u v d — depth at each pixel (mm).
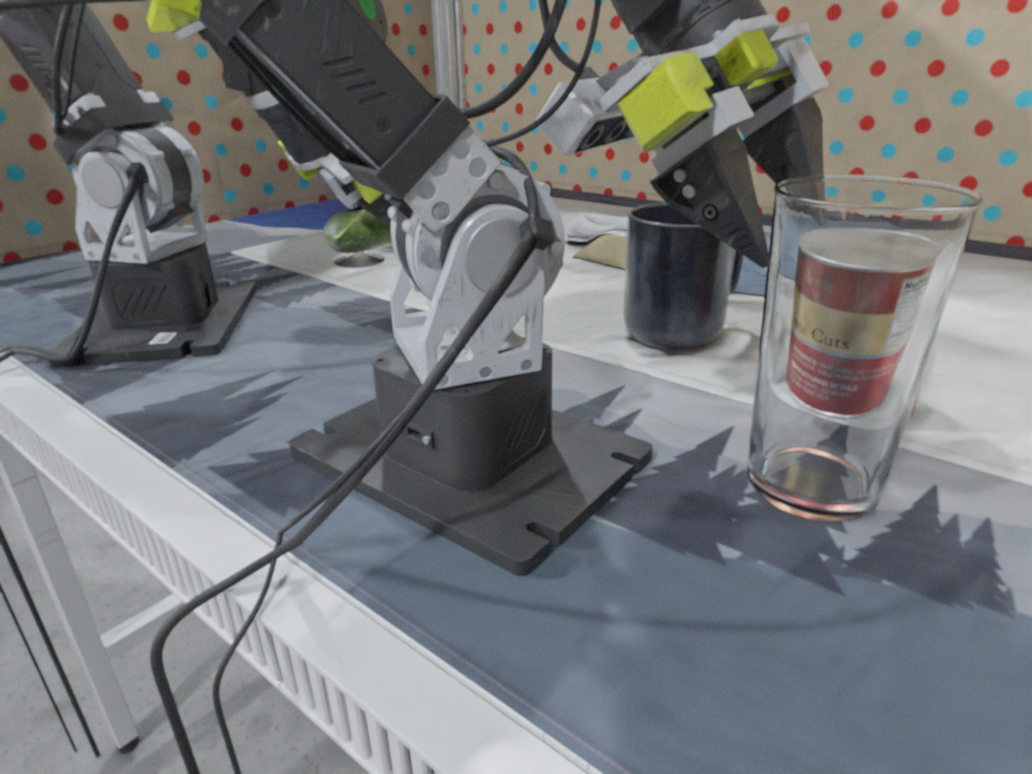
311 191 1105
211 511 359
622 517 345
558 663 262
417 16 1178
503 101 303
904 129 846
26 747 1082
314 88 263
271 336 578
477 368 333
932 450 397
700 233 479
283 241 877
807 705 244
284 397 473
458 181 294
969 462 385
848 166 900
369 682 259
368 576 308
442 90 1247
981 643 269
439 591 299
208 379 501
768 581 302
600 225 815
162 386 492
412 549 325
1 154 777
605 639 273
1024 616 281
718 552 320
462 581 304
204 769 1044
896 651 266
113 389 488
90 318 501
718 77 310
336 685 261
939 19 786
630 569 310
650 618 283
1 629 1309
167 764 1053
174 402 468
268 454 405
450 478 351
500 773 226
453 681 259
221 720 281
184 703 1152
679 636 274
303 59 258
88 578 1435
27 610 1353
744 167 290
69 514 1640
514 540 315
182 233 603
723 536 330
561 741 233
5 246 803
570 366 514
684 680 255
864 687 251
